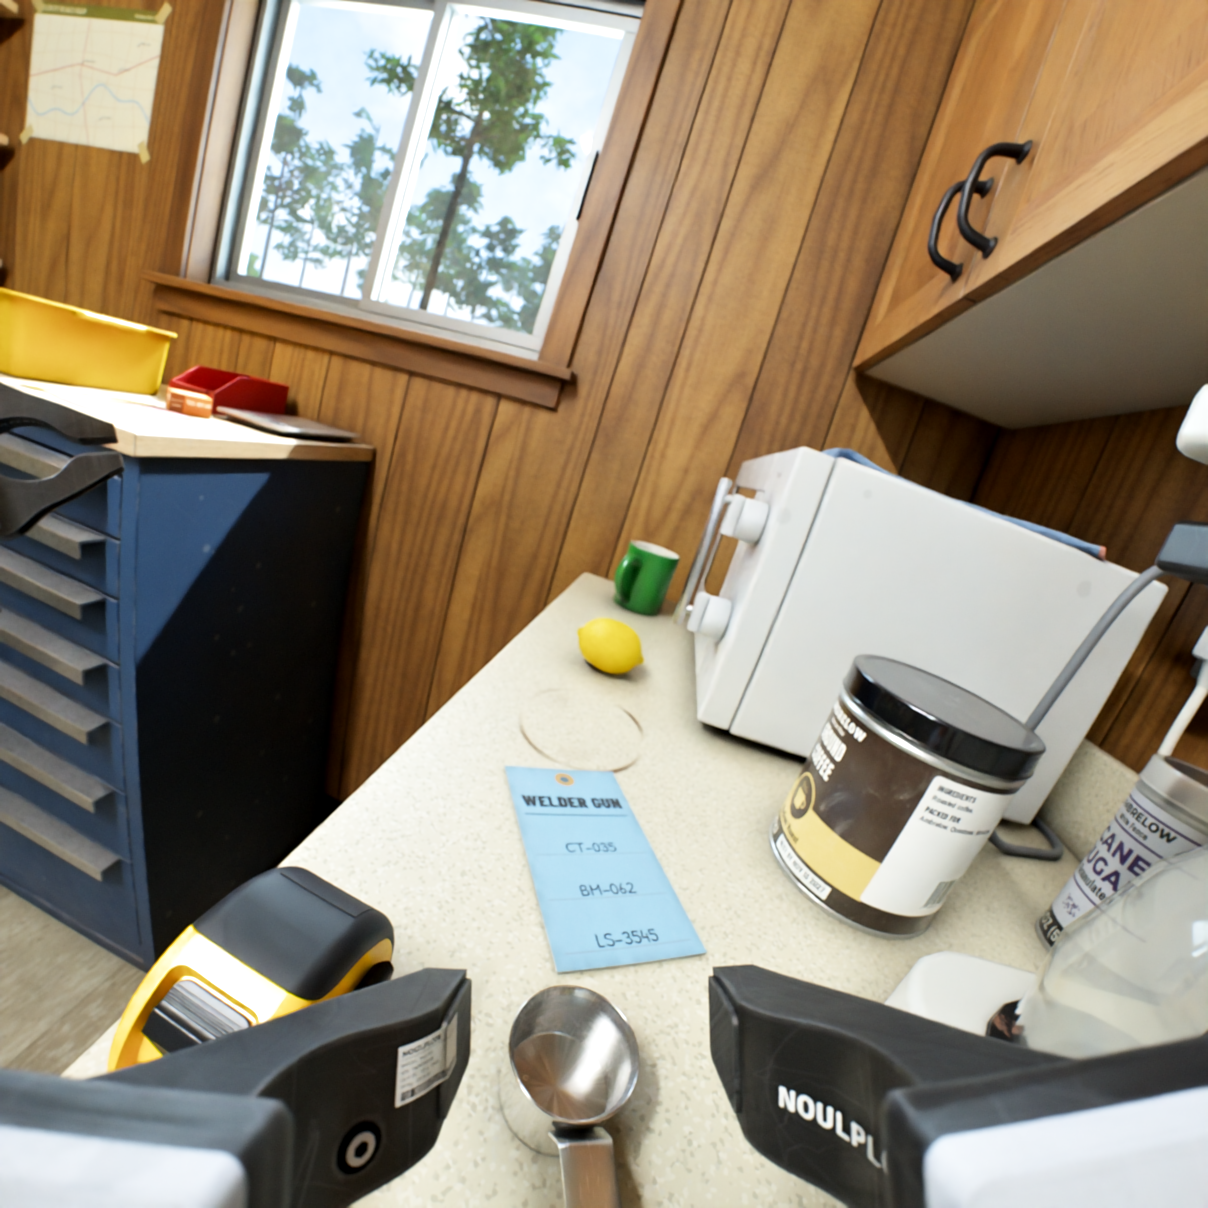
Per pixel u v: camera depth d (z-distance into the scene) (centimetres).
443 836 26.1
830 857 28.4
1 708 68.4
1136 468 51.7
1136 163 25.8
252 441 68.8
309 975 11.2
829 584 41.3
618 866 27.7
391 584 107.7
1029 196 38.1
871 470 38.9
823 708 43.7
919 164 75.4
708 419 90.8
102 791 66.3
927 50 70.7
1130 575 37.0
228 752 84.0
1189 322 34.8
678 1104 16.4
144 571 58.3
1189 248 28.0
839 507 39.8
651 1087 16.8
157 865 73.0
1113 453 55.7
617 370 91.2
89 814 70.1
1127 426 54.5
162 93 90.7
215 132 92.4
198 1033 9.8
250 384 86.8
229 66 89.2
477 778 31.7
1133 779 39.5
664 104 79.1
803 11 72.2
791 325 84.8
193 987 10.4
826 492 39.9
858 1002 6.9
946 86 71.7
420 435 99.5
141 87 91.0
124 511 55.3
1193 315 33.8
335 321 92.3
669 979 21.6
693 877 28.7
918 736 25.3
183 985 10.4
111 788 67.3
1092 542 55.6
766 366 87.1
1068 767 46.7
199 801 79.5
